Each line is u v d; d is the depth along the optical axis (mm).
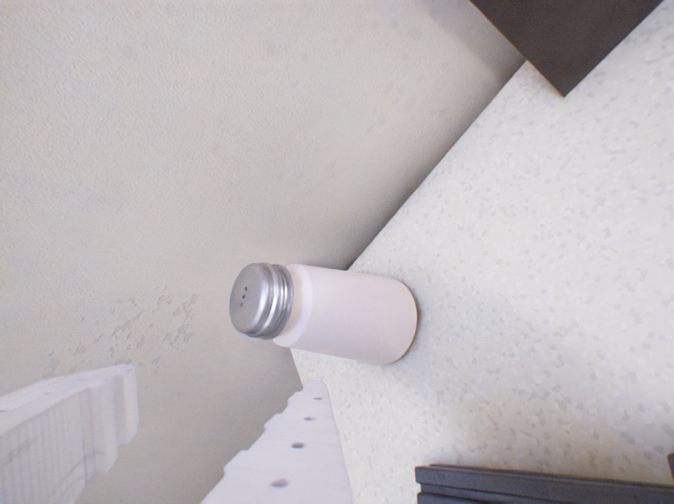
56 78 185
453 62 247
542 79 238
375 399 280
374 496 264
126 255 263
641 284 182
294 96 228
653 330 176
